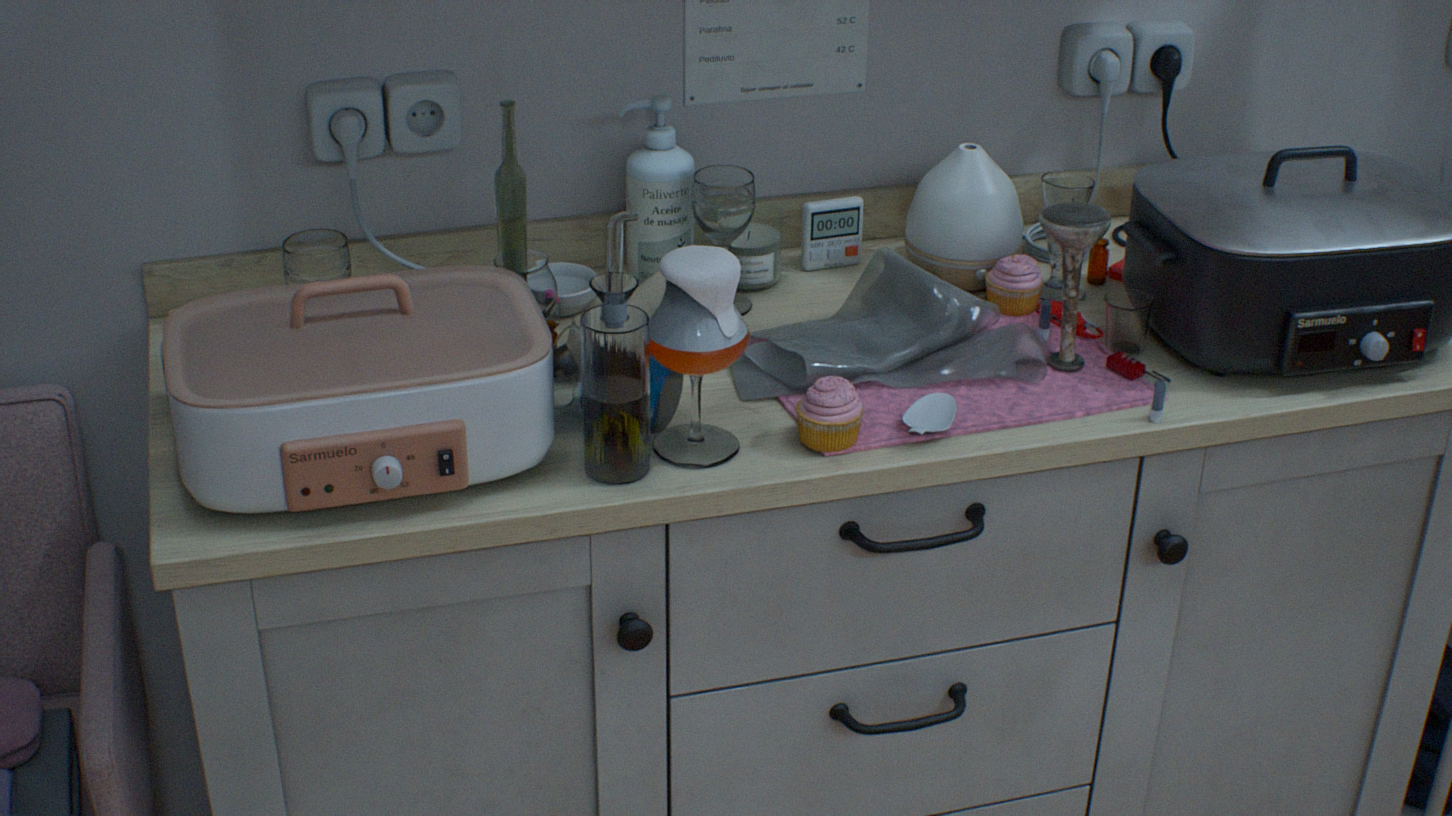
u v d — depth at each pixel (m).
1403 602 2.030
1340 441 1.875
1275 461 1.862
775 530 1.728
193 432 1.531
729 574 1.738
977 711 1.909
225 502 1.563
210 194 1.908
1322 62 2.208
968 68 2.083
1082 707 1.950
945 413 1.761
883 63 2.051
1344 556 1.967
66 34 1.785
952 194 1.966
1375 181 1.878
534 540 1.625
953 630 1.847
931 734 1.906
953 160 1.980
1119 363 1.838
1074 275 1.808
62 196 1.862
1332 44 2.200
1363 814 2.177
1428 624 2.048
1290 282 1.771
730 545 1.722
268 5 1.831
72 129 1.832
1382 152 2.297
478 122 1.954
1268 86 2.203
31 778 1.809
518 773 1.792
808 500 1.685
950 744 1.921
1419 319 1.812
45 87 1.804
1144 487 1.829
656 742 1.810
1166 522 1.859
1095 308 1.987
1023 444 1.729
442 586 1.657
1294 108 2.229
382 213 1.973
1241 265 1.763
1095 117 2.158
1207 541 1.898
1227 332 1.799
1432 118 2.294
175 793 2.252
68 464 1.929
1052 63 2.109
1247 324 1.791
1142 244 1.850
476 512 1.612
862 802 1.926
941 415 1.760
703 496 1.652
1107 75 2.068
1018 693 1.913
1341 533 1.949
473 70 1.925
